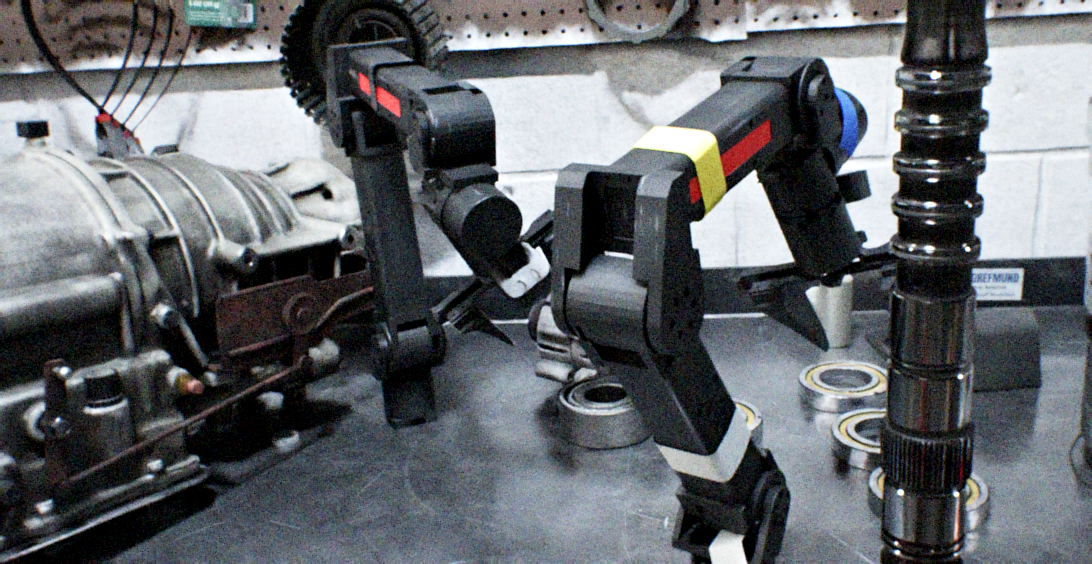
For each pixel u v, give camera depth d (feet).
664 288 2.207
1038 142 4.858
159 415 3.649
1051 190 4.918
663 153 2.363
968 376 1.949
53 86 5.213
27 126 3.767
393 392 4.247
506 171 5.138
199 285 3.870
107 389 3.430
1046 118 4.822
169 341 3.725
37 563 3.434
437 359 4.215
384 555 3.423
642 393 2.506
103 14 4.976
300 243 4.127
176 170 4.008
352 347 5.151
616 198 2.302
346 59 3.859
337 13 4.847
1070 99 4.785
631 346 2.297
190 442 4.288
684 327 2.298
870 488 3.482
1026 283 5.025
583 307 2.314
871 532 3.370
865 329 4.952
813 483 3.674
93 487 3.458
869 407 4.142
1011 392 4.241
